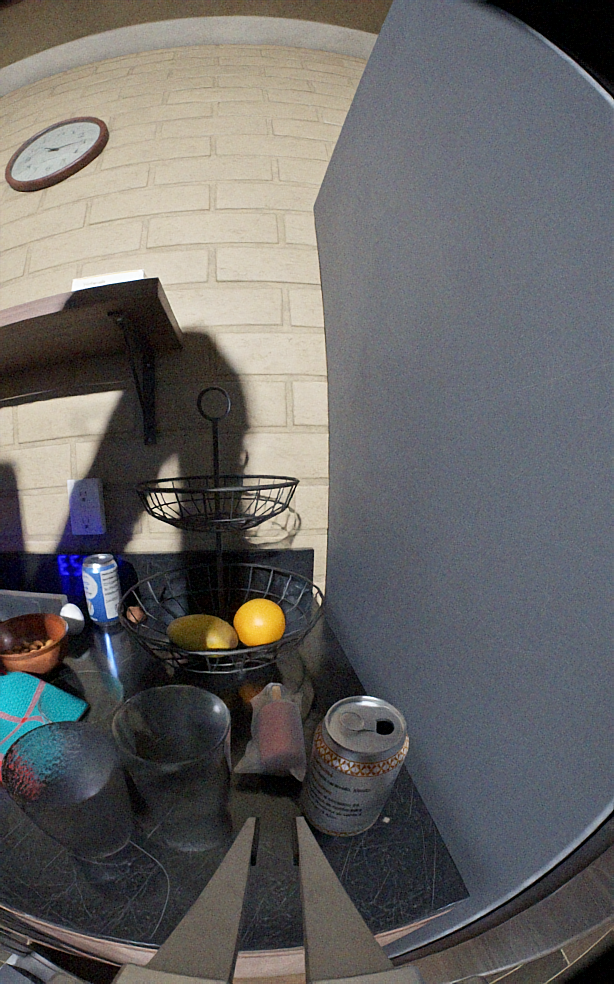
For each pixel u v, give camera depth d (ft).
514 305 0.450
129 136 1.523
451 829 0.543
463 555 0.741
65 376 1.967
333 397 1.805
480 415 0.642
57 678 1.265
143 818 0.653
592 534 0.352
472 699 0.635
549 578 0.450
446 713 0.734
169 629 1.443
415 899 0.343
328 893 0.190
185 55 1.158
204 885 0.459
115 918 0.330
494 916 0.228
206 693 1.248
